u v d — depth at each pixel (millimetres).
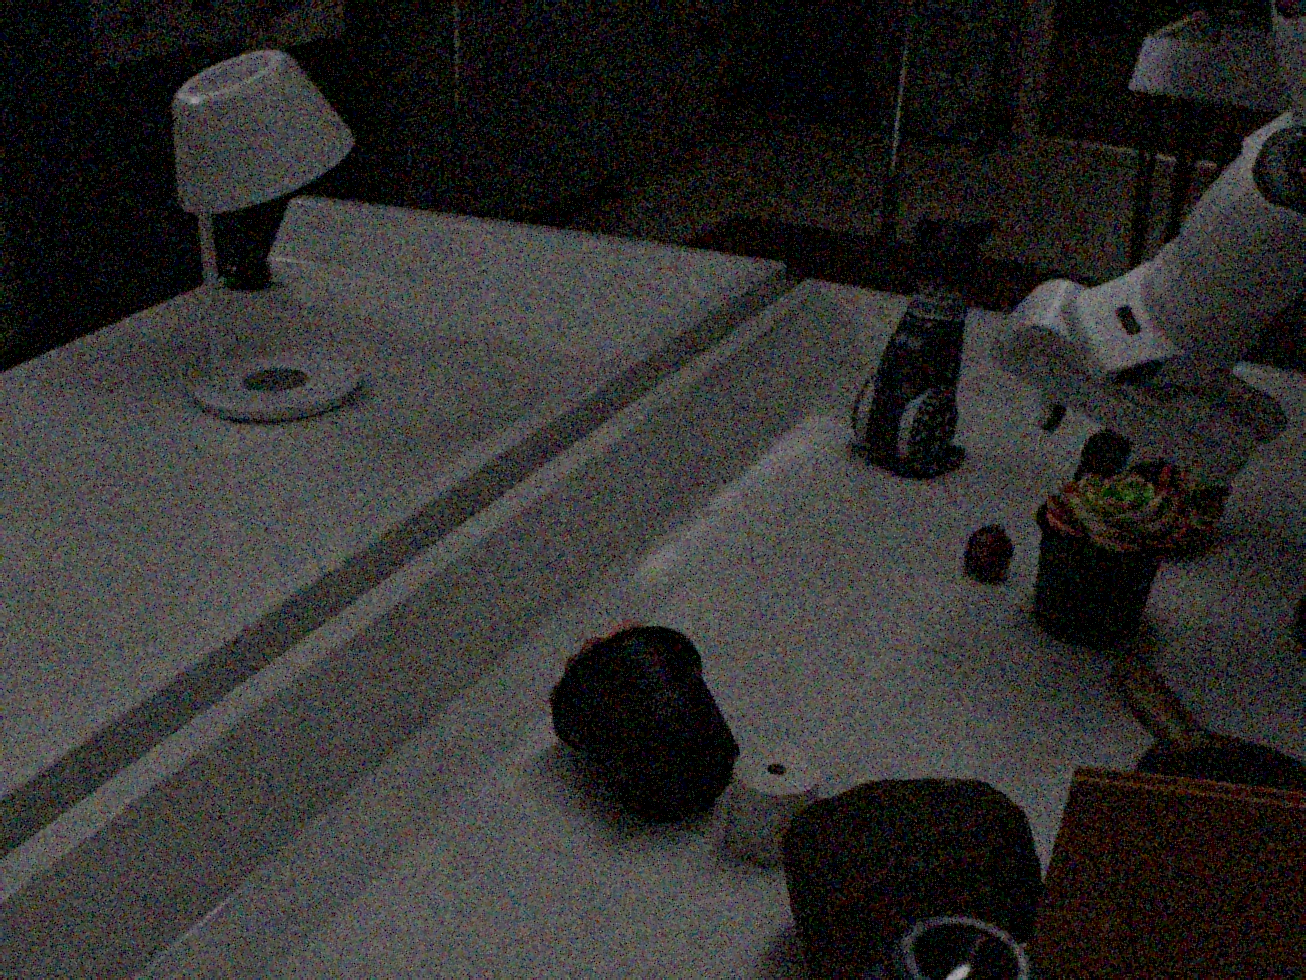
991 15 6372
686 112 6021
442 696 1143
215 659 1077
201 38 3758
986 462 1487
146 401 1709
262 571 1344
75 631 1270
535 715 1133
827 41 6590
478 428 1598
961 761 1060
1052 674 1151
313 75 4323
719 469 1485
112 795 931
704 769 994
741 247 5068
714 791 1012
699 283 1838
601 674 1005
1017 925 819
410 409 1650
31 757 970
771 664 1179
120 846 916
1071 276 4760
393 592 1132
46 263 3981
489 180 4898
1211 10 8888
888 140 6484
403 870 987
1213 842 746
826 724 1106
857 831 806
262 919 953
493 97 4763
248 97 1453
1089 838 766
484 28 4604
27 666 1225
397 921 945
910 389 1422
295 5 4004
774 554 1333
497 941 926
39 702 1178
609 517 1334
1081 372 1032
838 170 6002
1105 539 1119
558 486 1284
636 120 5722
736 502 1425
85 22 3484
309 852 1007
